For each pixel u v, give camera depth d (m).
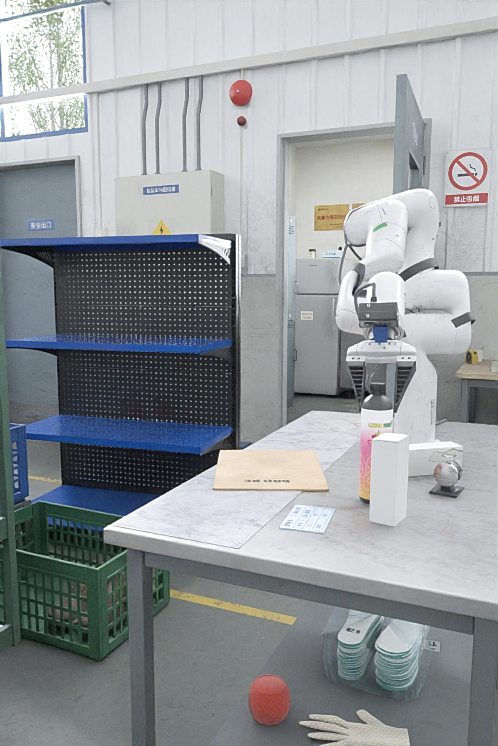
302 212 7.005
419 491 1.147
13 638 1.668
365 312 1.074
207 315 2.796
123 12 4.062
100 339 2.718
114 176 4.225
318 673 1.514
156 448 2.512
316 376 6.519
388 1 3.398
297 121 3.688
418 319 1.423
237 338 2.798
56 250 2.980
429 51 3.350
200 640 1.999
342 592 0.849
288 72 3.673
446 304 1.447
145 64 4.045
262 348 3.942
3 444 1.595
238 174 3.880
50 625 2.008
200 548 0.898
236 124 3.844
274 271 3.864
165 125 4.022
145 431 2.723
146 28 4.010
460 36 3.254
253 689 1.344
